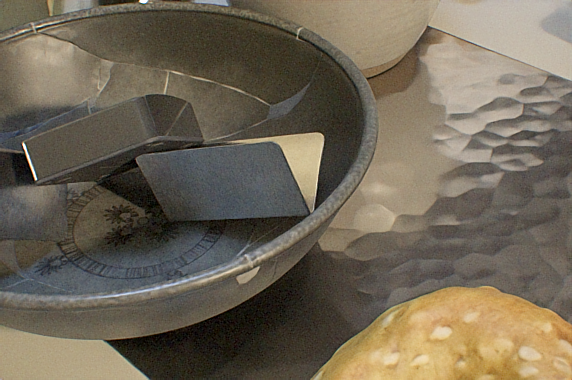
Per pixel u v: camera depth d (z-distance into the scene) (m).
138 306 0.334
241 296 0.363
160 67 0.499
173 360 0.396
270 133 0.474
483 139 0.506
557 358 0.324
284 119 0.471
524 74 0.554
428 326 0.342
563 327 0.334
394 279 0.426
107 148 0.391
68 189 0.466
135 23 0.495
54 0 0.532
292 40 0.467
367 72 0.552
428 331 0.341
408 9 0.516
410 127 0.518
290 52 0.469
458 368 0.336
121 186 0.465
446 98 0.539
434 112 0.528
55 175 0.395
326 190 0.419
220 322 0.411
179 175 0.417
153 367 0.393
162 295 0.327
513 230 0.447
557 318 0.337
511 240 0.442
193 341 0.403
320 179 0.432
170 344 0.403
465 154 0.496
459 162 0.491
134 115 0.388
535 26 0.597
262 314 0.413
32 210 0.419
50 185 0.430
